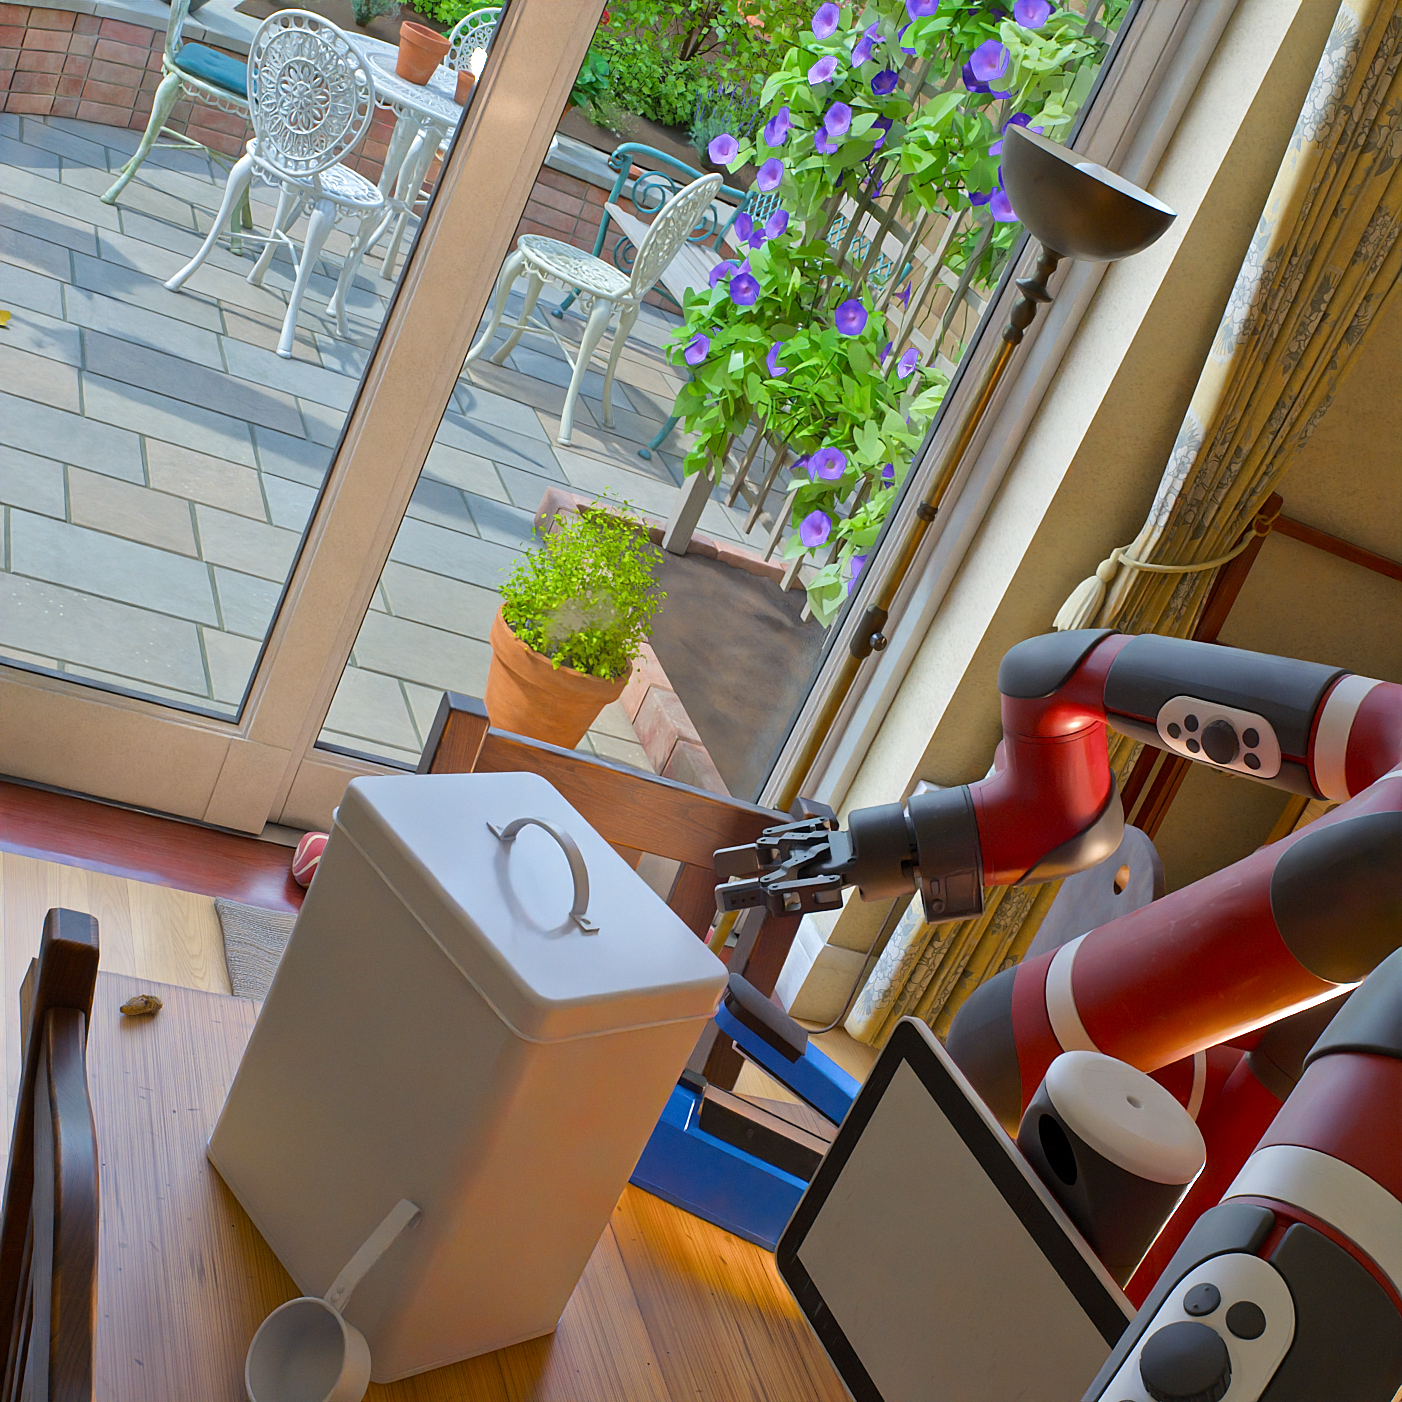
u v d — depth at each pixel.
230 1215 1.526
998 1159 0.955
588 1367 1.562
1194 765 3.843
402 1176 1.416
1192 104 3.345
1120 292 3.410
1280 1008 1.349
